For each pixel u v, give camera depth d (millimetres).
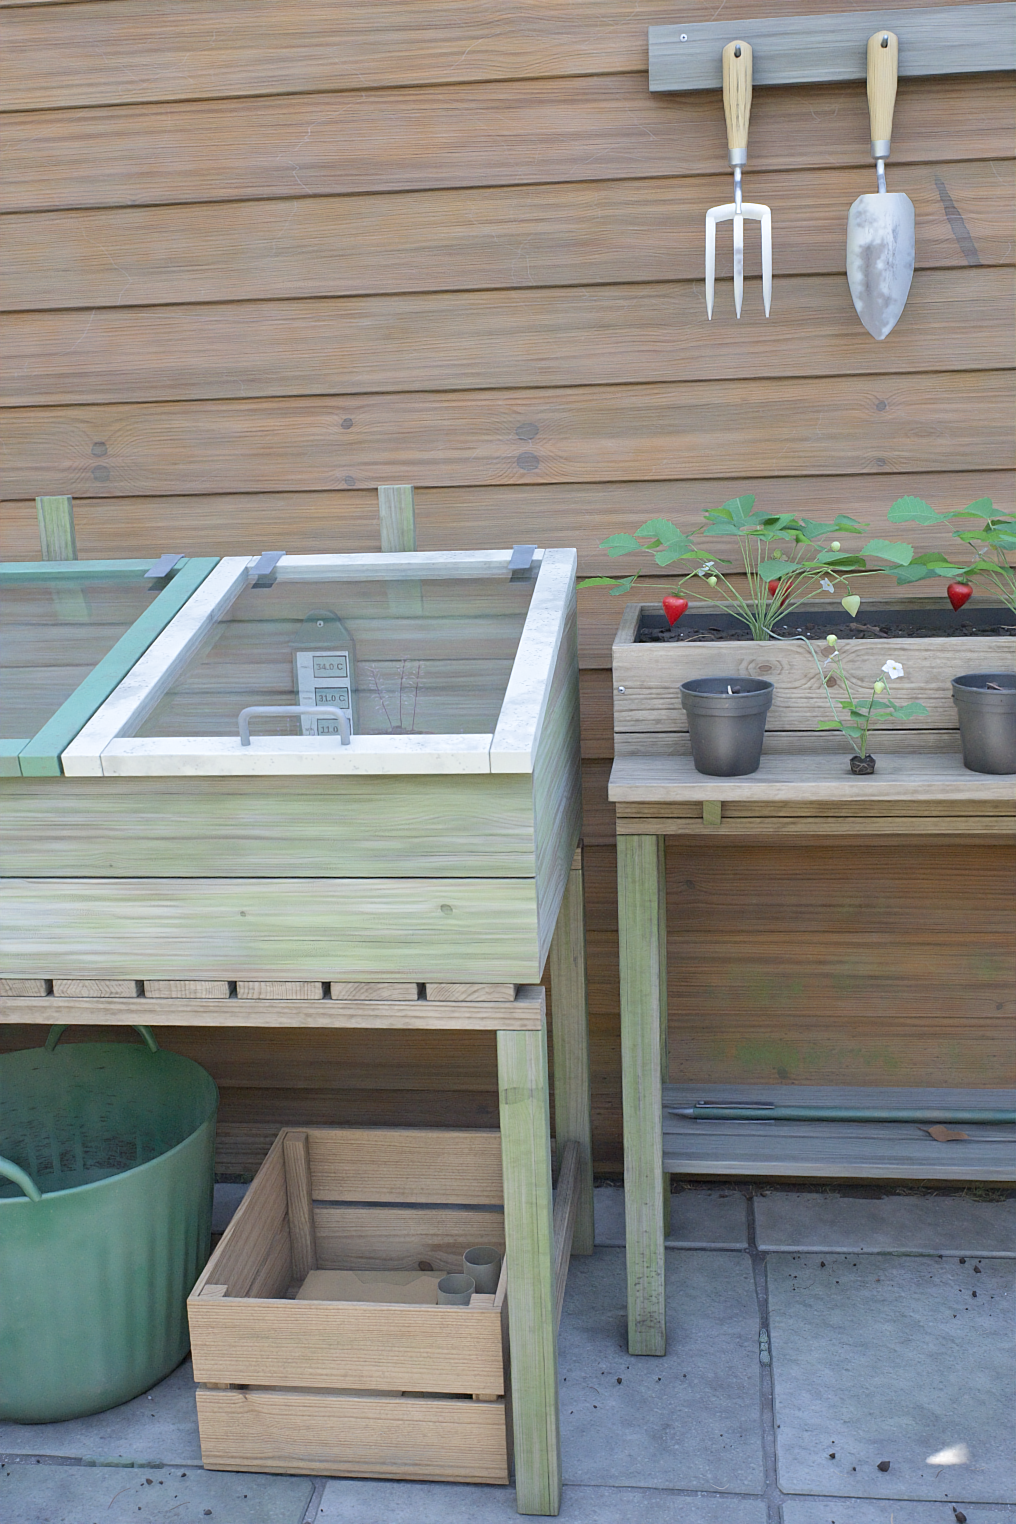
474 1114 2230
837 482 1963
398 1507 1605
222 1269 1710
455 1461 1627
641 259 1924
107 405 2051
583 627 2042
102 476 2070
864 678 1612
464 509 2026
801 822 1656
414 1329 1595
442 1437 1622
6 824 1471
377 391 2000
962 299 1894
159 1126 1994
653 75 1840
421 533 2039
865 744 1549
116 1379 1754
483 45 1888
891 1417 1711
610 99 1888
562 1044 1975
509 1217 1507
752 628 1759
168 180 1969
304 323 1995
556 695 1622
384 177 1937
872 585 1987
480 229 1940
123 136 1966
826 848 2077
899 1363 1802
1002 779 1513
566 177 1911
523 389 1983
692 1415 1728
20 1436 1737
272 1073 2250
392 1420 1624
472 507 2024
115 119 1963
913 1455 1651
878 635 1796
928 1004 2107
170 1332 1797
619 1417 1730
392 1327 1597
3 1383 1720
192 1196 1779
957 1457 1645
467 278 1953
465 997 1459
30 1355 1705
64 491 2080
